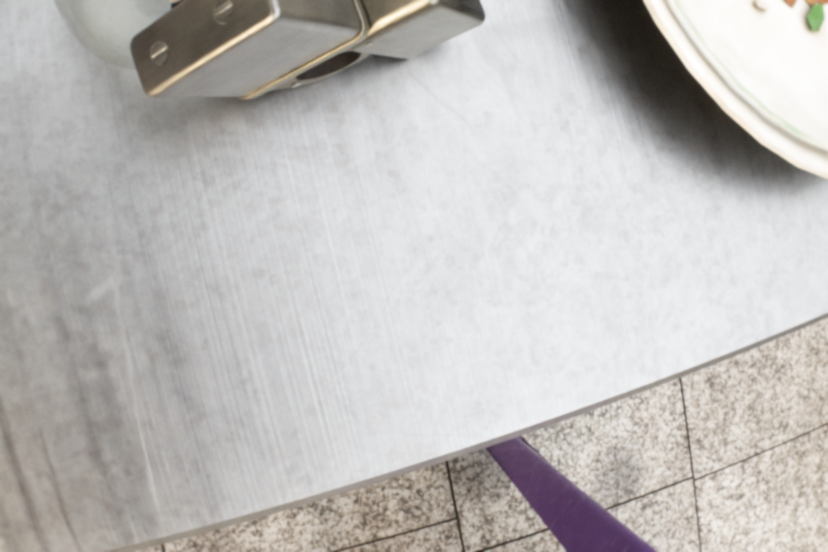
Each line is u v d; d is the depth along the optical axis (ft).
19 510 0.543
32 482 0.548
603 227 0.706
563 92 0.700
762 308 0.761
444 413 0.653
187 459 0.588
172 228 0.592
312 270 0.625
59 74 0.568
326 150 0.632
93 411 0.567
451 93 0.667
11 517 0.540
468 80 0.672
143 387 0.580
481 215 0.670
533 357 0.680
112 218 0.578
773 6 0.756
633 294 0.713
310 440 0.618
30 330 0.554
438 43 0.628
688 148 0.741
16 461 0.545
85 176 0.572
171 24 0.450
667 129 0.734
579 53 0.708
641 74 0.728
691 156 0.741
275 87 0.590
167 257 0.590
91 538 0.561
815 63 0.770
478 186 0.671
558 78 0.700
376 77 0.647
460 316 0.661
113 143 0.580
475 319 0.665
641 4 0.733
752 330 0.757
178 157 0.596
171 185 0.593
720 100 0.657
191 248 0.596
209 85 0.496
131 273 0.581
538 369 0.681
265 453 0.607
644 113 0.726
